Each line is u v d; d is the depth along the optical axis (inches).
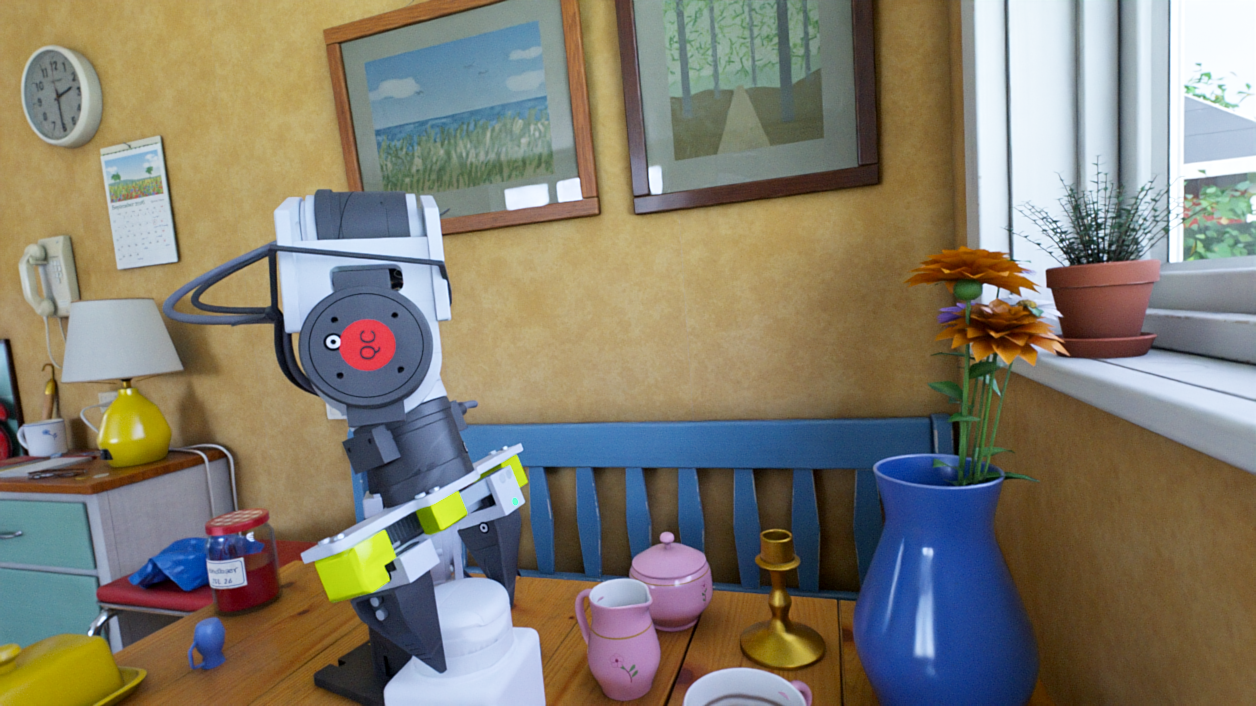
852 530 41.93
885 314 39.70
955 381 38.90
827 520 42.37
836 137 38.97
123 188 58.72
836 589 42.73
